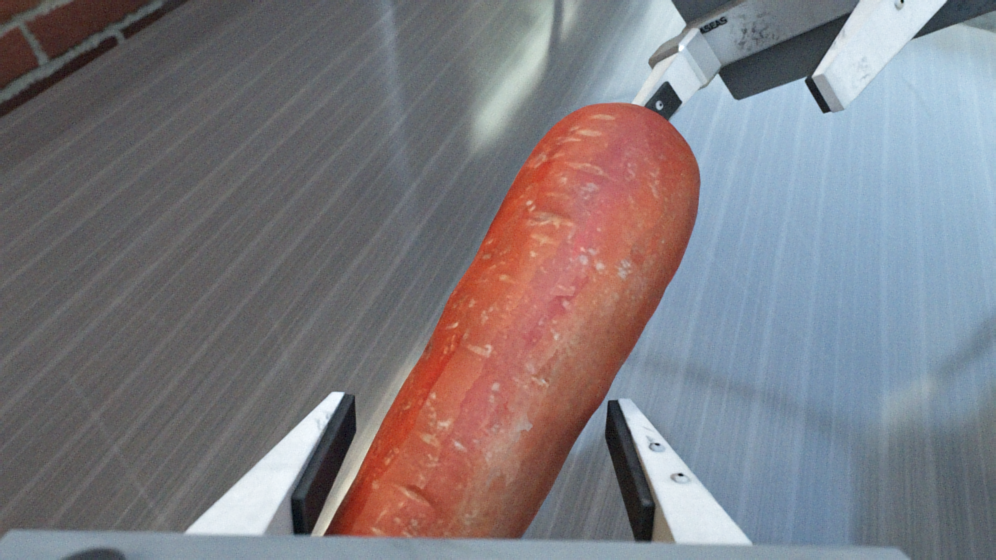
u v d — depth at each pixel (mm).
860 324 496
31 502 375
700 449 420
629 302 109
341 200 554
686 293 507
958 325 501
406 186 570
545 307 104
